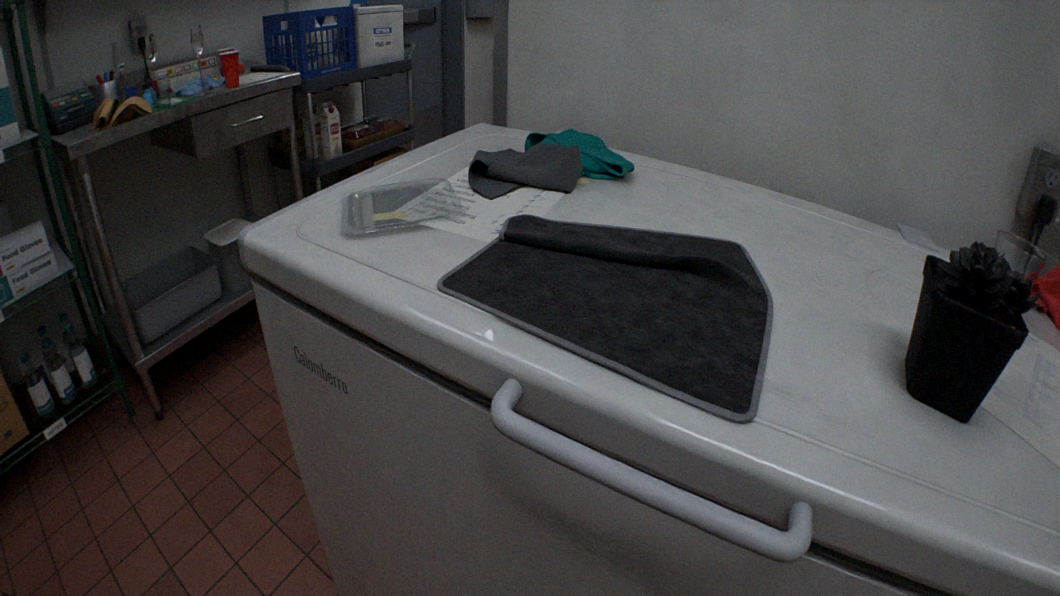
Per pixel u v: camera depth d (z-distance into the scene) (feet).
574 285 1.659
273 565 3.719
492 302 1.561
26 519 3.495
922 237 2.252
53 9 3.902
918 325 1.217
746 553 1.157
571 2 3.216
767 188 2.965
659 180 2.667
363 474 2.141
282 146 7.242
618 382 1.274
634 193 2.465
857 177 2.602
